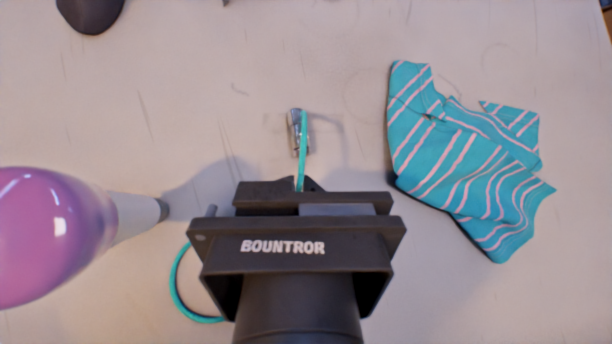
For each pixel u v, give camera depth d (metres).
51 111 0.225
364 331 0.233
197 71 0.245
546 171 0.277
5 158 0.216
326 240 0.098
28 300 0.100
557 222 0.271
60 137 0.223
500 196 0.254
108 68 0.235
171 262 0.221
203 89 0.243
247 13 0.259
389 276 0.093
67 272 0.104
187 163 0.233
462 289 0.250
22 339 0.202
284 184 0.122
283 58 0.257
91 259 0.115
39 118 0.223
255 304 0.085
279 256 0.092
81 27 0.225
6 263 0.093
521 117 0.280
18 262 0.094
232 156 0.239
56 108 0.226
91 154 0.224
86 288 0.211
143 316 0.213
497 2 0.298
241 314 0.087
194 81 0.243
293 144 0.231
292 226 0.100
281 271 0.087
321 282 0.088
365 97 0.263
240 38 0.254
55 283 0.102
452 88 0.277
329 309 0.081
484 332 0.247
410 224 0.252
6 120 0.220
